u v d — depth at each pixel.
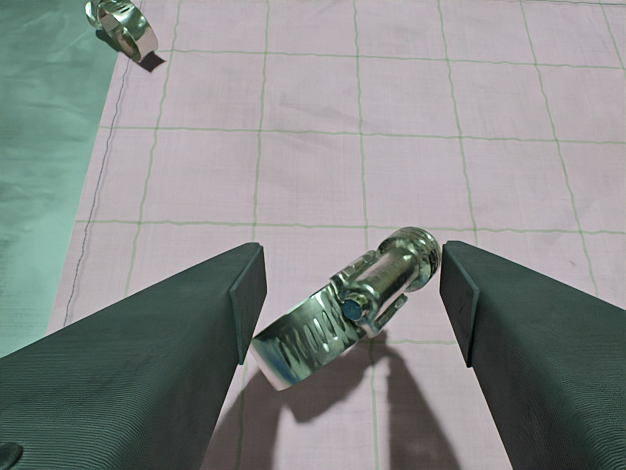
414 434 0.225
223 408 0.225
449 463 0.220
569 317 0.077
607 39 0.349
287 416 0.225
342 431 0.224
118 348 0.071
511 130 0.308
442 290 0.125
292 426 0.223
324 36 0.336
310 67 0.322
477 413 0.230
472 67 0.330
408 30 0.343
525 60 0.336
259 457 0.217
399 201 0.280
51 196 0.270
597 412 0.053
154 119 0.296
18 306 0.242
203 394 0.078
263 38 0.332
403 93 0.316
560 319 0.076
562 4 0.364
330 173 0.286
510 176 0.292
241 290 0.102
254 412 0.225
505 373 0.077
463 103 0.315
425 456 0.221
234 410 0.225
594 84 0.329
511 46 0.341
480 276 0.097
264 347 0.111
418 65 0.328
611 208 0.286
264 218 0.270
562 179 0.293
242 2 0.346
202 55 0.322
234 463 0.215
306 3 0.349
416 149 0.297
